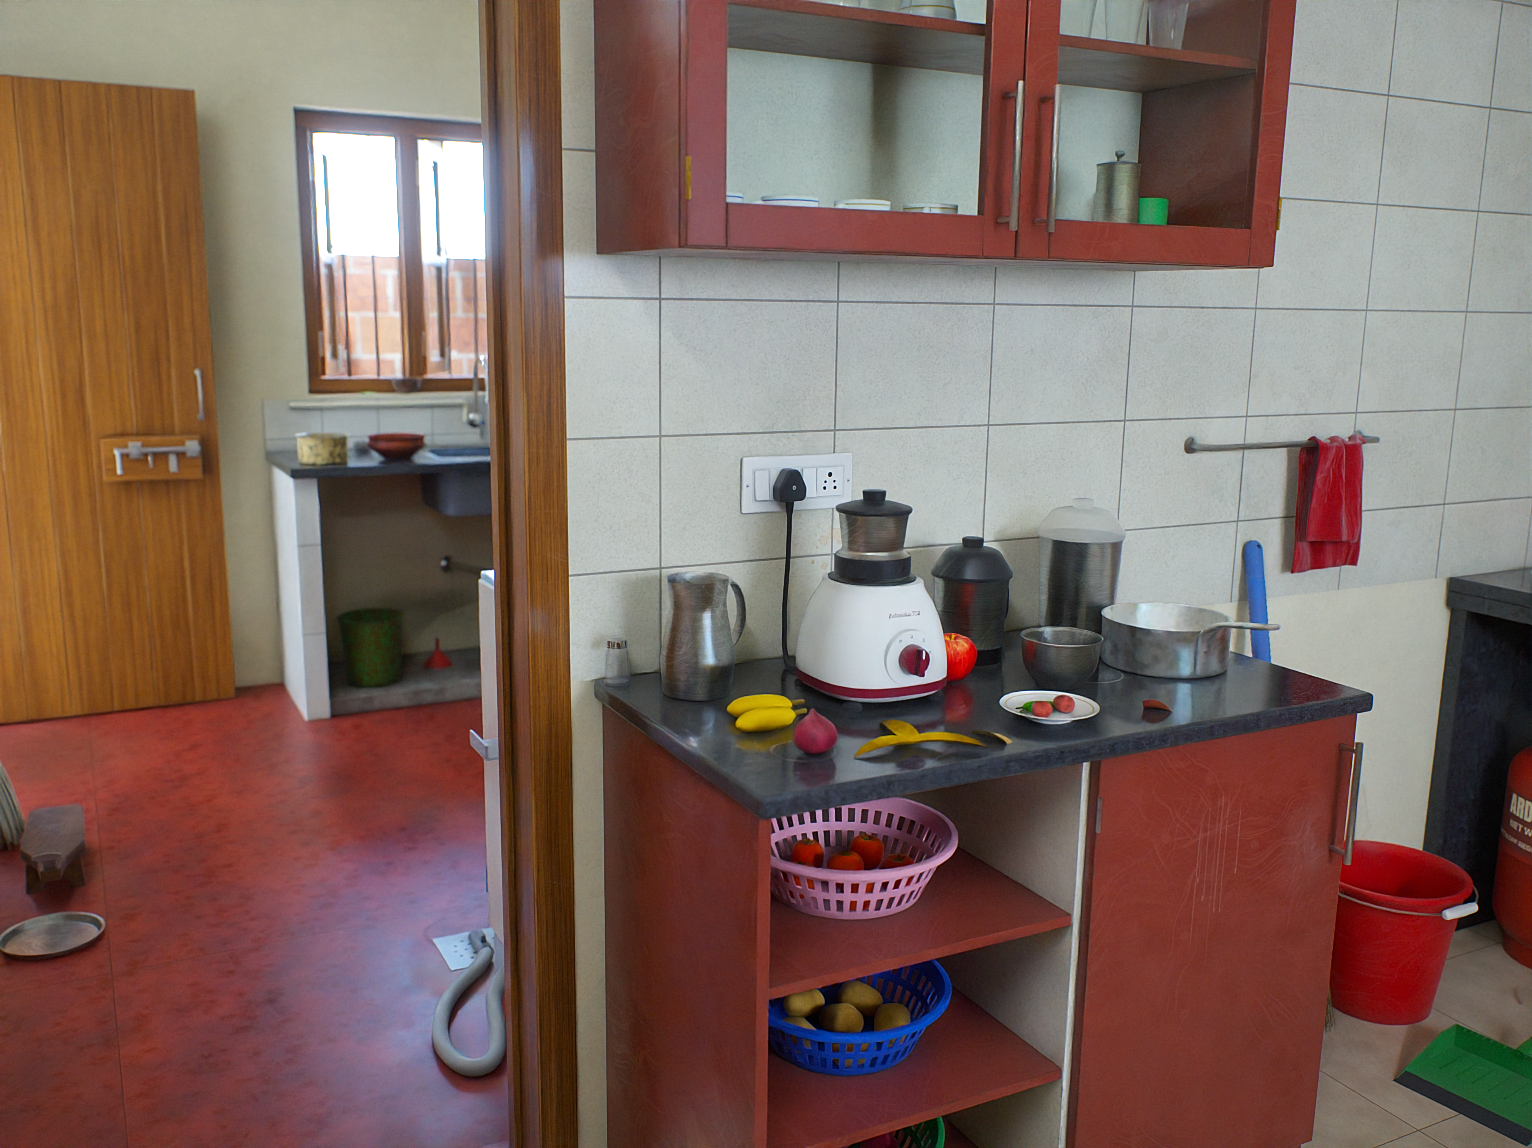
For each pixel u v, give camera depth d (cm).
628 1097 208.2
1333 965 274.3
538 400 191.3
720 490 207.4
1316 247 255.7
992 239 184.8
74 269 430.8
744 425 207.2
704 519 207.0
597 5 183.4
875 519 188.5
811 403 211.9
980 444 228.3
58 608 446.7
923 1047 196.1
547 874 205.7
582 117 186.9
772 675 206.3
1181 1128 201.7
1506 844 296.6
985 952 205.6
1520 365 289.8
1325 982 211.1
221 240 464.9
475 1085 245.2
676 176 165.1
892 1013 196.3
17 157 418.1
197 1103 238.6
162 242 441.2
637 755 192.9
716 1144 178.6
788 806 156.6
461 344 641.7
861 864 192.5
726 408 205.3
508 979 217.9
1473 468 288.9
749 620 214.0
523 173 184.4
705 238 165.5
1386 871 288.0
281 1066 250.4
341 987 279.5
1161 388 244.4
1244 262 206.8
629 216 179.4
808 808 158.0
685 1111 187.5
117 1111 235.9
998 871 200.4
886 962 172.8
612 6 178.7
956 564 211.3
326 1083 245.2
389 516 508.9
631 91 175.4
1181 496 251.6
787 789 157.7
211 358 454.0
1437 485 284.6
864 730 180.1
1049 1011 192.7
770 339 206.5
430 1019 267.6
